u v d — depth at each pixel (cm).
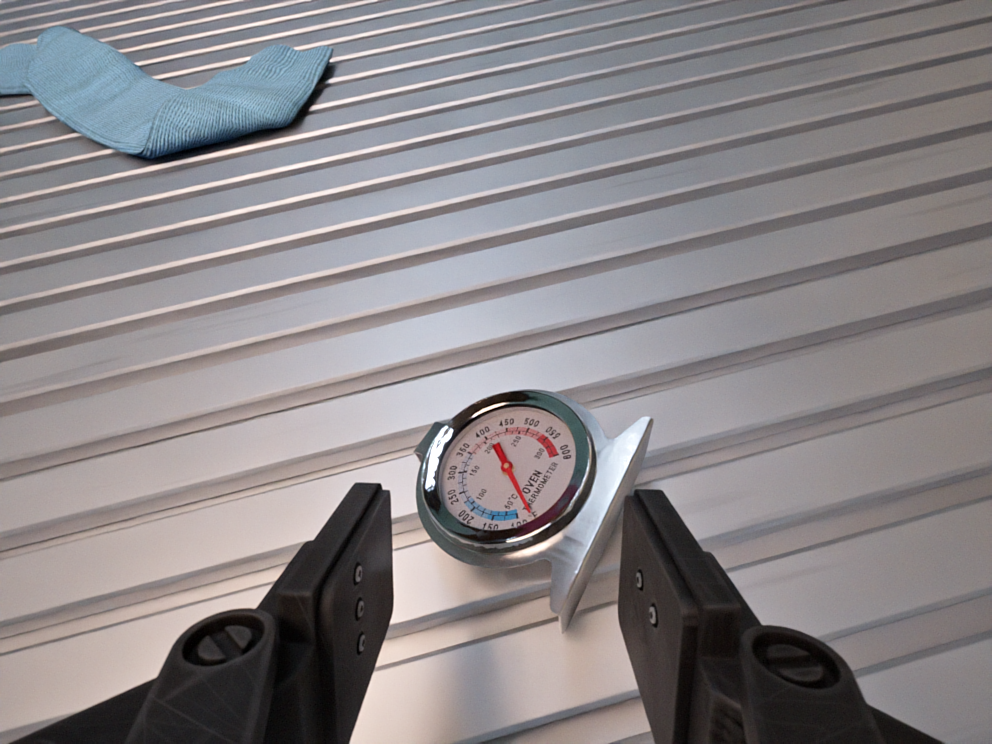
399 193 27.3
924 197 23.4
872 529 15.6
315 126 32.0
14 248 27.6
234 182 29.7
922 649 14.6
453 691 14.1
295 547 16.9
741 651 6.4
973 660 13.4
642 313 21.8
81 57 35.6
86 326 23.7
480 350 21.2
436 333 21.5
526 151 28.8
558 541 13.4
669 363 19.6
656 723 8.3
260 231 26.5
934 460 16.5
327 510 17.4
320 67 34.5
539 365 20.1
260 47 39.6
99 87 35.2
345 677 8.0
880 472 16.4
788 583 14.8
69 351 22.9
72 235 27.8
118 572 16.9
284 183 28.8
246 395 20.5
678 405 18.5
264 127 31.3
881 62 30.2
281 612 7.2
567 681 14.0
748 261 22.2
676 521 9.2
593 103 30.9
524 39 36.3
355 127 32.0
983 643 13.6
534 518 13.7
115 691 14.9
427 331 21.6
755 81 30.3
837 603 14.4
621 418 18.4
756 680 6.0
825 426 18.8
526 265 23.3
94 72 35.4
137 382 22.6
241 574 17.5
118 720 6.0
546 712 13.6
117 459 19.4
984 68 28.9
